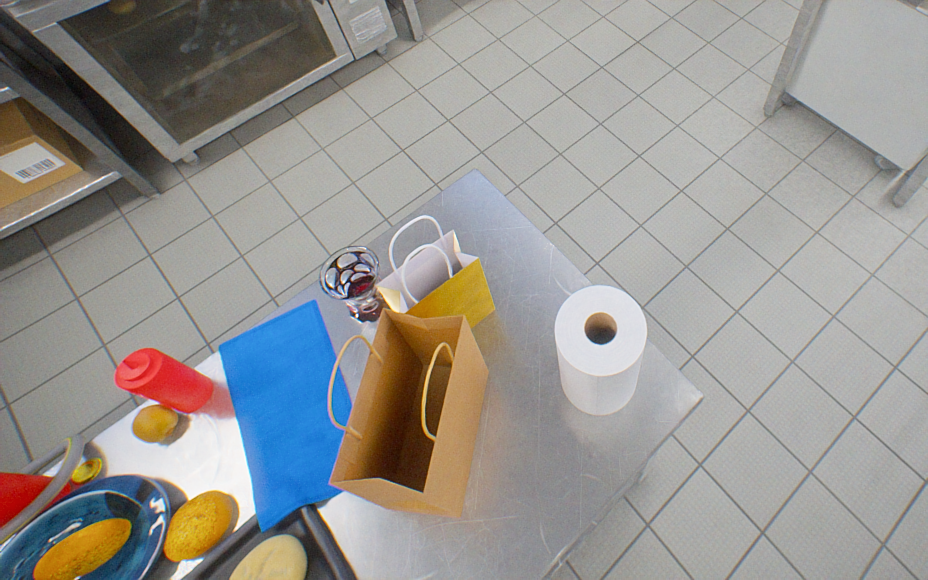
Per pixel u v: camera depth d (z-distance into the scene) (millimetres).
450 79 2615
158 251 2214
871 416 1891
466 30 2767
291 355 1132
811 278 2120
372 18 2424
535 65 2651
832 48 2131
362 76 2629
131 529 993
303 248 2208
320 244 2215
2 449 1912
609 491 1011
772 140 2424
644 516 1759
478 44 2721
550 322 1156
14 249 2234
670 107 2518
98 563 952
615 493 1011
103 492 998
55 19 1746
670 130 2457
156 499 994
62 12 1745
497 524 990
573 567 1702
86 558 935
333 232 2239
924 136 2075
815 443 1852
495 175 2355
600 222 2241
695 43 2705
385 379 940
